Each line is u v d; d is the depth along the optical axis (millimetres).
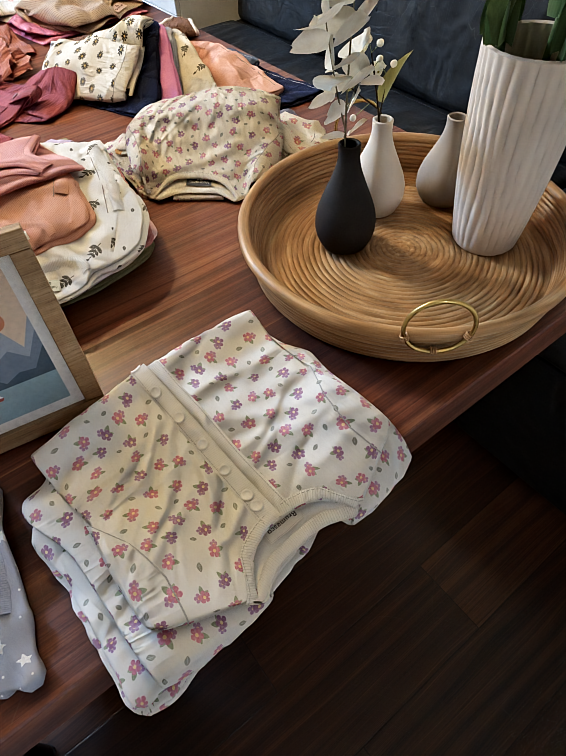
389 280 585
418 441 500
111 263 551
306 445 411
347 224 572
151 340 549
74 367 453
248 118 723
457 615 1067
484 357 520
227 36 1865
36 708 342
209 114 726
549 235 608
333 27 442
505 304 555
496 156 505
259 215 633
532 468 1164
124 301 588
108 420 422
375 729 949
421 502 1225
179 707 980
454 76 1399
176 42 904
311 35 420
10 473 453
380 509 1217
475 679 994
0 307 403
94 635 355
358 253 617
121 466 401
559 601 1077
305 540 385
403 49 1481
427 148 701
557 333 580
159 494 384
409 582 1111
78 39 1064
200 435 412
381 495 412
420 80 1484
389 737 941
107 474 396
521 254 607
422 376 507
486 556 1140
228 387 443
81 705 377
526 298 560
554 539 1160
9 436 457
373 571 1128
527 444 1138
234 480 398
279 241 636
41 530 384
